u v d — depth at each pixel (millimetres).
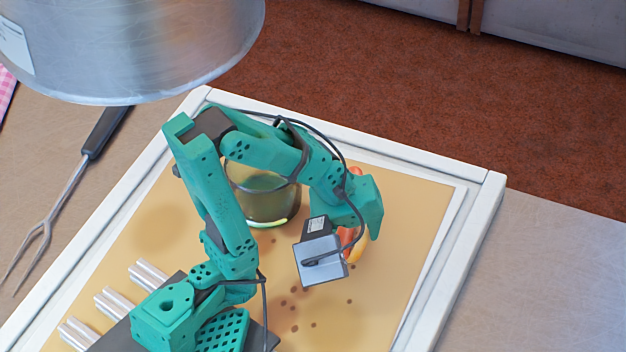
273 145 873
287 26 2841
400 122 2566
